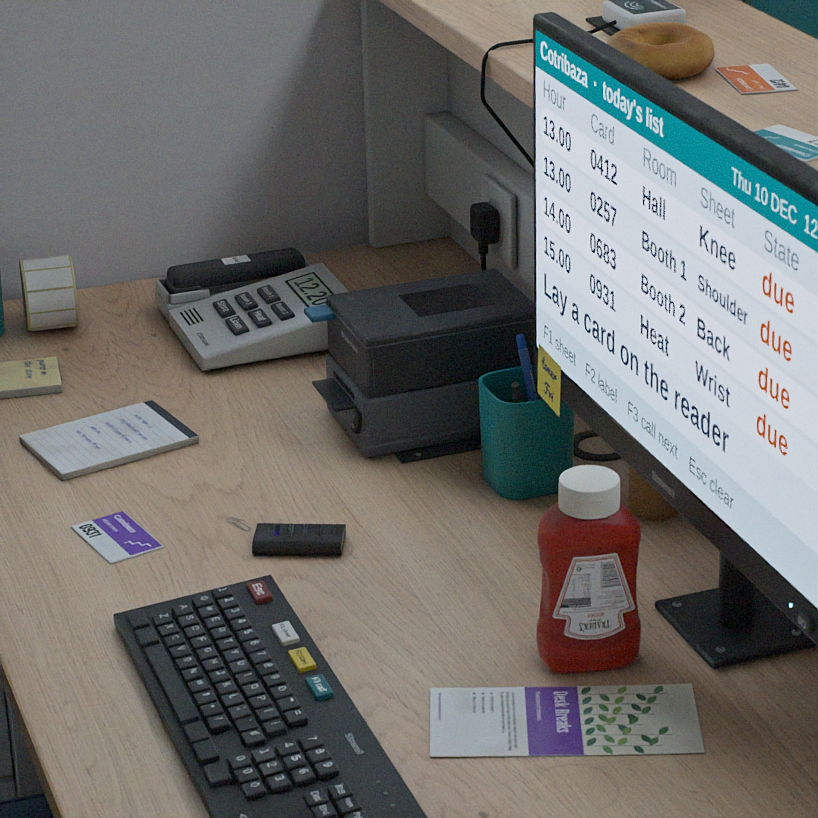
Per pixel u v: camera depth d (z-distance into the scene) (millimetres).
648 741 1759
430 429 2228
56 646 1915
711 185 1657
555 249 1963
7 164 2590
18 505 2153
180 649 1866
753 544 1691
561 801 1692
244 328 2438
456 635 1914
